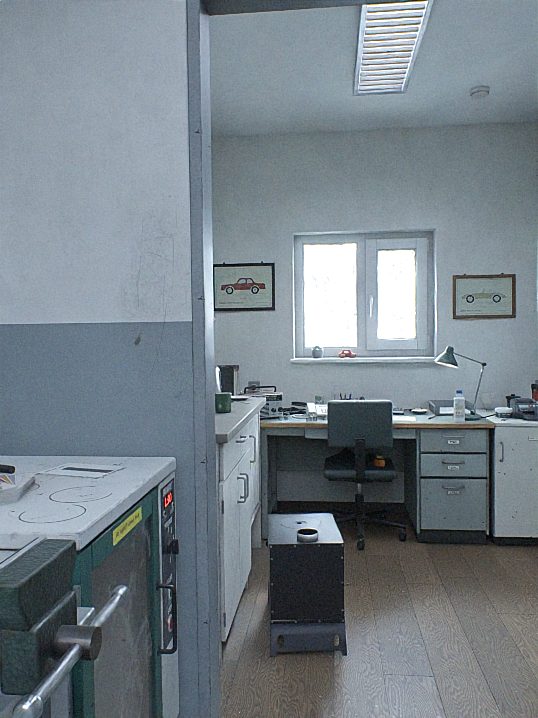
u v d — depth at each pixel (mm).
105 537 973
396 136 4169
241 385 4346
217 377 3055
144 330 1480
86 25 1467
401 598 2866
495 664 2283
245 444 2838
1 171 1504
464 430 3529
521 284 4119
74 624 640
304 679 2199
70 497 1058
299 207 4256
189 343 1470
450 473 3547
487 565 3261
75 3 1468
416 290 4294
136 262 1476
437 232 4164
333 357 4379
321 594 2395
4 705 589
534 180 4085
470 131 4117
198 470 1470
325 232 4276
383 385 4241
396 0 1482
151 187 1465
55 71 1480
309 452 4253
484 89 3474
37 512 968
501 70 3274
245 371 4340
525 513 3507
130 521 1093
